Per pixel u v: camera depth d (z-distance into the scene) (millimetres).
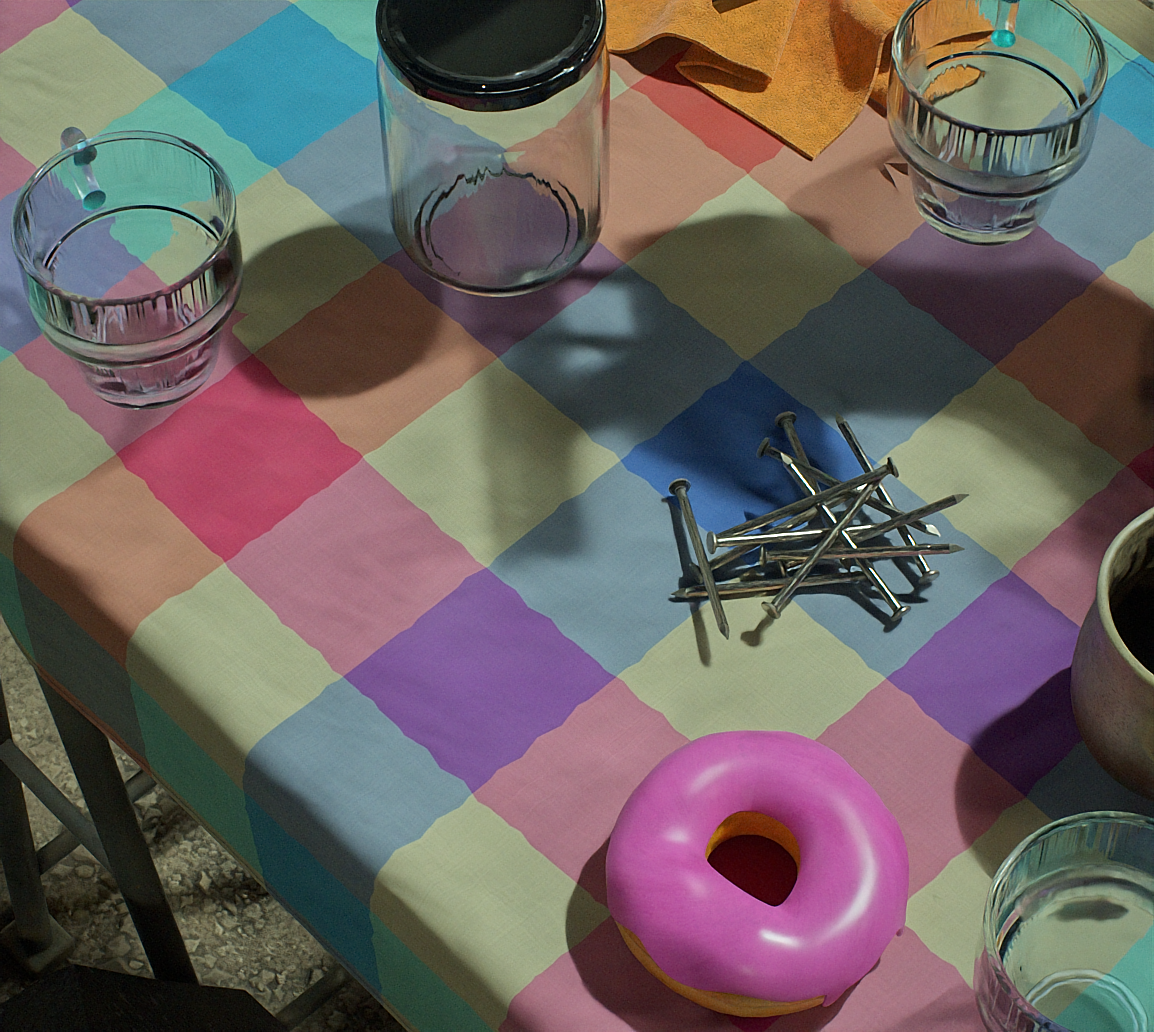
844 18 1238
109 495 1127
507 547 1113
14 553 1129
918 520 1101
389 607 1098
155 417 1148
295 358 1164
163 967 1610
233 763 1074
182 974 1620
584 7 1093
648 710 1073
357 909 1064
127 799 1504
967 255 1192
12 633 1204
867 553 1089
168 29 1267
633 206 1207
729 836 1027
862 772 1057
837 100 1236
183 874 1939
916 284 1184
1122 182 1215
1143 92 1244
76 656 1147
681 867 993
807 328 1171
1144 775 1015
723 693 1077
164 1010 1534
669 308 1177
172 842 1953
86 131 1234
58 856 1806
